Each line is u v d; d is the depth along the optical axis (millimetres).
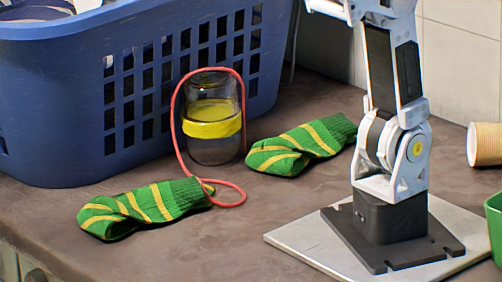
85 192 2082
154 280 1844
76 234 1968
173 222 1983
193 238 1939
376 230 1843
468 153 2097
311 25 2414
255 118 2283
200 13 2105
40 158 2065
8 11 2112
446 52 2191
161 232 1959
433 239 1852
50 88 1993
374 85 1818
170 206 1989
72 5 2141
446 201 1970
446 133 2192
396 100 1795
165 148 2172
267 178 2089
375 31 1773
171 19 2071
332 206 1956
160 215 1981
